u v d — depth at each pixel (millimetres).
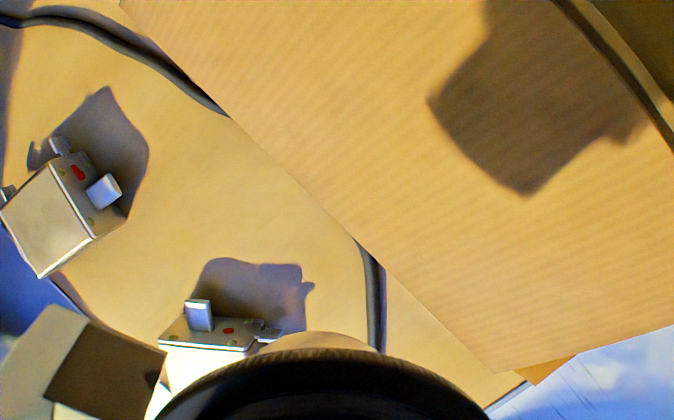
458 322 155
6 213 214
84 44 213
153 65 206
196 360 220
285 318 240
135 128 222
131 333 258
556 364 227
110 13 206
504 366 157
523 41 92
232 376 54
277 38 122
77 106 223
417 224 139
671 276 105
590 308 125
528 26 90
